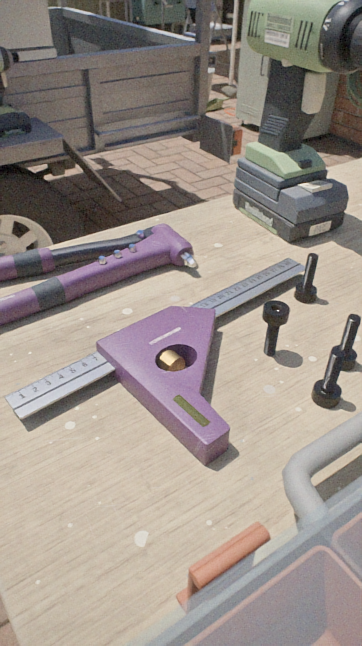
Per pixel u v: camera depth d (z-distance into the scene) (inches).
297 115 19.76
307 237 21.56
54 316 16.89
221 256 20.19
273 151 21.21
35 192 59.23
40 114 63.30
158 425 13.19
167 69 69.83
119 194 108.47
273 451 12.56
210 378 14.61
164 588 9.90
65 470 12.05
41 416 13.38
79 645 9.08
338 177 27.01
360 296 18.05
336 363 12.95
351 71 17.47
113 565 10.24
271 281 17.91
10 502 11.35
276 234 21.74
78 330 16.31
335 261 19.99
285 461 12.33
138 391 13.53
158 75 69.28
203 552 10.48
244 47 135.28
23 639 9.16
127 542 10.64
